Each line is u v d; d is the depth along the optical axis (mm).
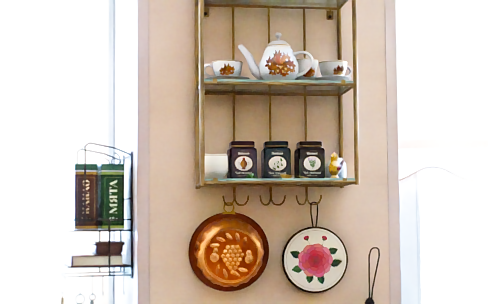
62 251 2703
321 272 2462
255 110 2499
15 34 2724
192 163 2465
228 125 2486
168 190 2451
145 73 2460
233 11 2492
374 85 2552
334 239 2473
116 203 2480
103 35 2761
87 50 2751
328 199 2513
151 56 2468
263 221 2483
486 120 2918
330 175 2398
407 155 2873
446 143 2889
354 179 2330
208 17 2497
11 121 2706
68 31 2747
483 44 2933
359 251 2516
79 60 2746
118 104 2768
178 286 2439
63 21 2746
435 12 2916
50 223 2703
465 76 2917
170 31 2479
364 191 2529
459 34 2923
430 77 2900
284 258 2450
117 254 2483
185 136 2467
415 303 2918
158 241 2439
